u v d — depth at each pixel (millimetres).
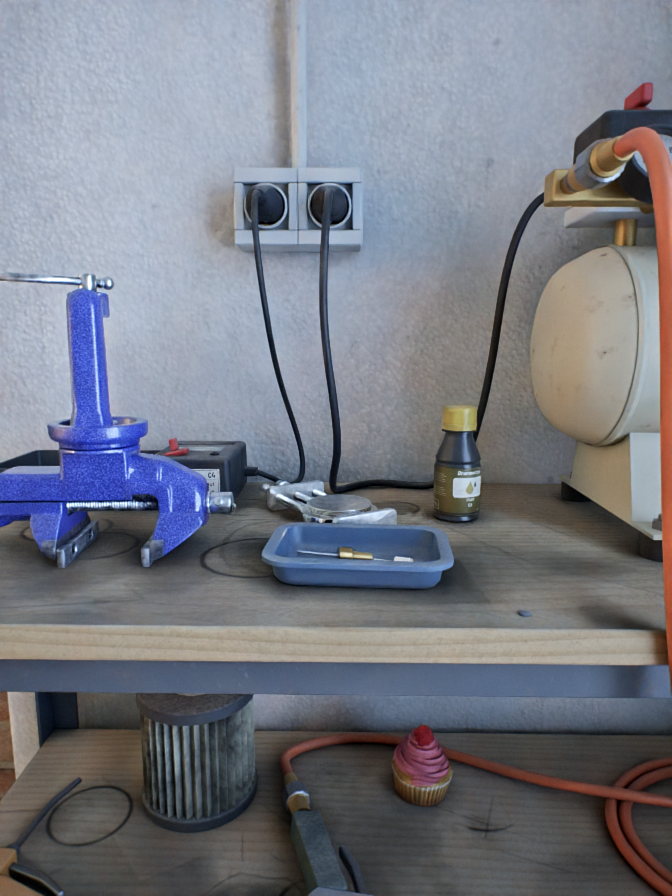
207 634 361
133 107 679
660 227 311
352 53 666
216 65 672
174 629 361
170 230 701
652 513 497
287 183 641
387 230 696
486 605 391
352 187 638
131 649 363
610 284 474
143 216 698
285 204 638
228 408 735
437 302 708
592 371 477
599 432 510
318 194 607
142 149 686
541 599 401
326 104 675
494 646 360
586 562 468
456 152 681
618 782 676
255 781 675
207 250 705
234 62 671
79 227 700
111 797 667
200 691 384
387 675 381
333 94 674
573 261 522
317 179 636
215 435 739
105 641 362
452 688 382
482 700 792
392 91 672
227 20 664
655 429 498
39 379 731
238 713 630
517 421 729
